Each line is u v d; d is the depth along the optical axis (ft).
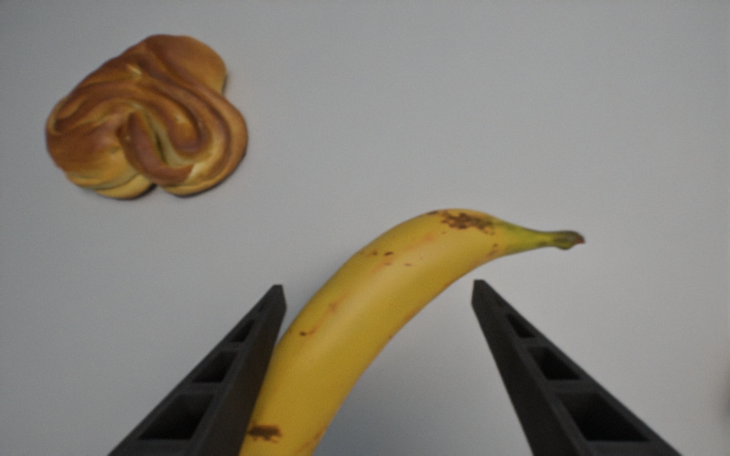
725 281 0.626
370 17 0.871
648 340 0.625
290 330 0.358
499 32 0.806
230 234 0.800
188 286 0.788
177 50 0.773
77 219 0.876
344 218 0.766
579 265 0.670
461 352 0.669
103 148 0.727
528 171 0.725
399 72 0.824
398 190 0.760
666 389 0.605
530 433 0.254
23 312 0.841
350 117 0.818
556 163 0.720
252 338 0.308
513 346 0.281
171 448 0.209
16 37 1.056
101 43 0.995
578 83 0.750
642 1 0.768
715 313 0.618
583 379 0.243
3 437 0.778
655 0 0.763
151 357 0.765
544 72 0.767
